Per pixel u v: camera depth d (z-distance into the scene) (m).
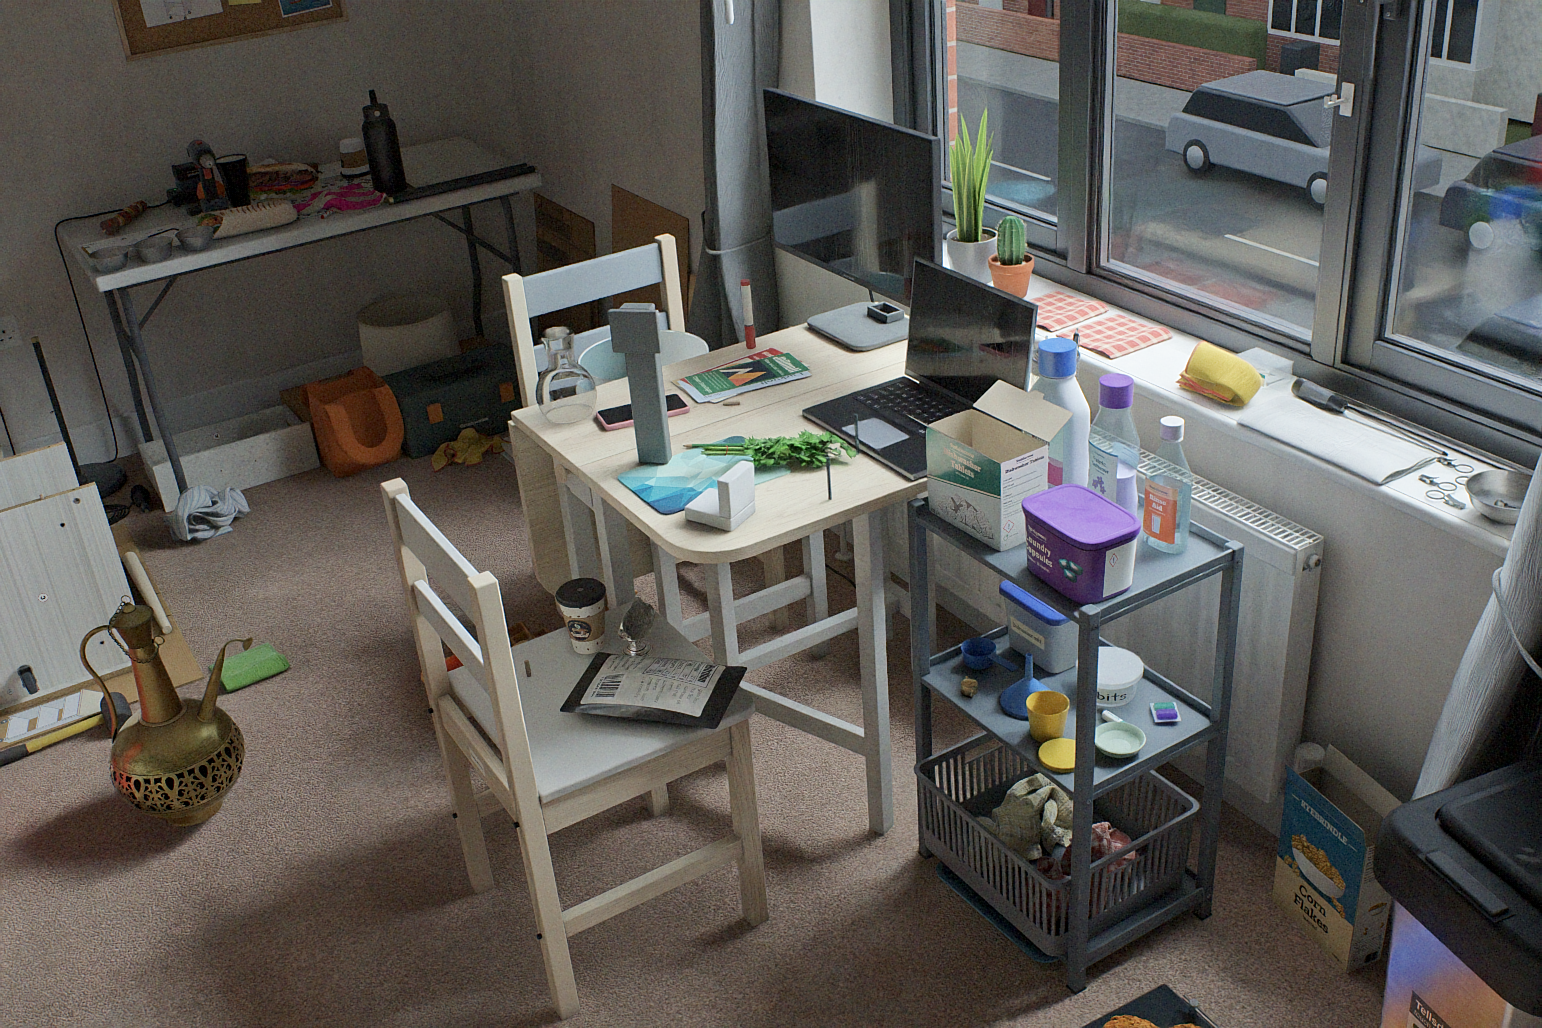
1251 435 2.437
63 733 3.201
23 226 4.122
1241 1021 2.335
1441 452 2.320
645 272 3.300
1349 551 2.359
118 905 2.755
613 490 2.420
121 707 3.225
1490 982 1.668
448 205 4.091
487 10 4.580
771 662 3.072
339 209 4.014
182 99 4.217
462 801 2.617
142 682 2.813
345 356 4.745
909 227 2.647
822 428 2.563
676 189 3.967
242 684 3.345
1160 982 2.418
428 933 2.639
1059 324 2.868
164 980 2.579
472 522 3.964
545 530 2.855
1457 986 1.757
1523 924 1.646
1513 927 1.643
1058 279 3.072
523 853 2.294
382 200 4.035
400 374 4.388
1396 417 2.444
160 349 4.448
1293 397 2.507
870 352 2.834
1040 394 2.299
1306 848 2.426
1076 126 2.884
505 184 4.155
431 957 2.587
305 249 4.564
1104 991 2.411
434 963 2.574
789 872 2.710
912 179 2.594
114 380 4.410
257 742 3.173
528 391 3.250
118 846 2.904
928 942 2.535
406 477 4.226
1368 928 2.371
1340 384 2.528
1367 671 2.404
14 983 2.595
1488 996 1.706
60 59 4.014
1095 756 2.307
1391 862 1.793
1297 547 2.325
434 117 4.620
